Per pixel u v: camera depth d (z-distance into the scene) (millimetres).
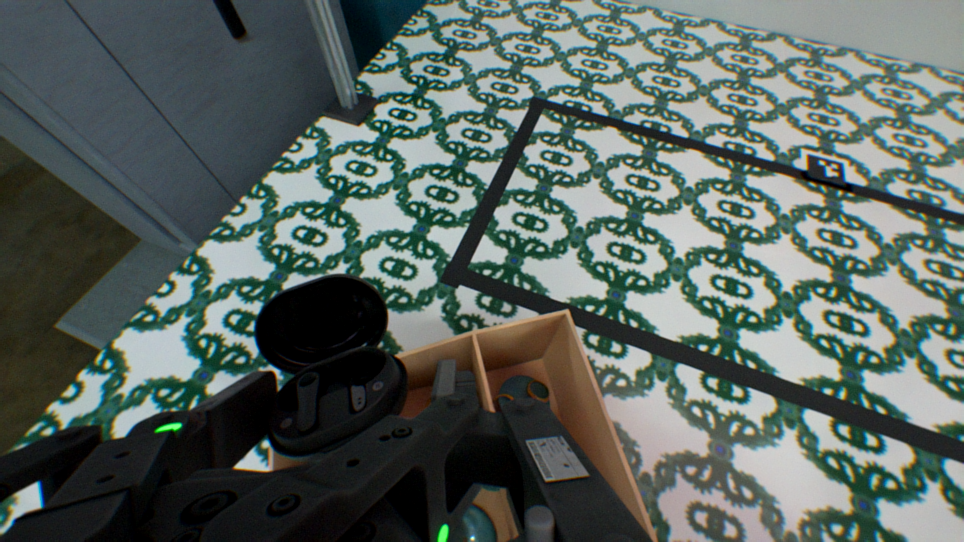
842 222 478
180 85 792
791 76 636
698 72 637
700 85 619
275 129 1066
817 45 686
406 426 79
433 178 507
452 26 700
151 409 354
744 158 534
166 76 762
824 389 372
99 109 677
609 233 464
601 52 663
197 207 921
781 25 691
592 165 523
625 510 59
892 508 321
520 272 435
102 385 364
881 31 646
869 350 393
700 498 323
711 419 356
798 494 326
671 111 584
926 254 455
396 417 84
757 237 464
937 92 621
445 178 507
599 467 274
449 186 500
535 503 69
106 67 666
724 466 336
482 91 603
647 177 513
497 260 443
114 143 716
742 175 517
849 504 322
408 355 277
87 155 702
